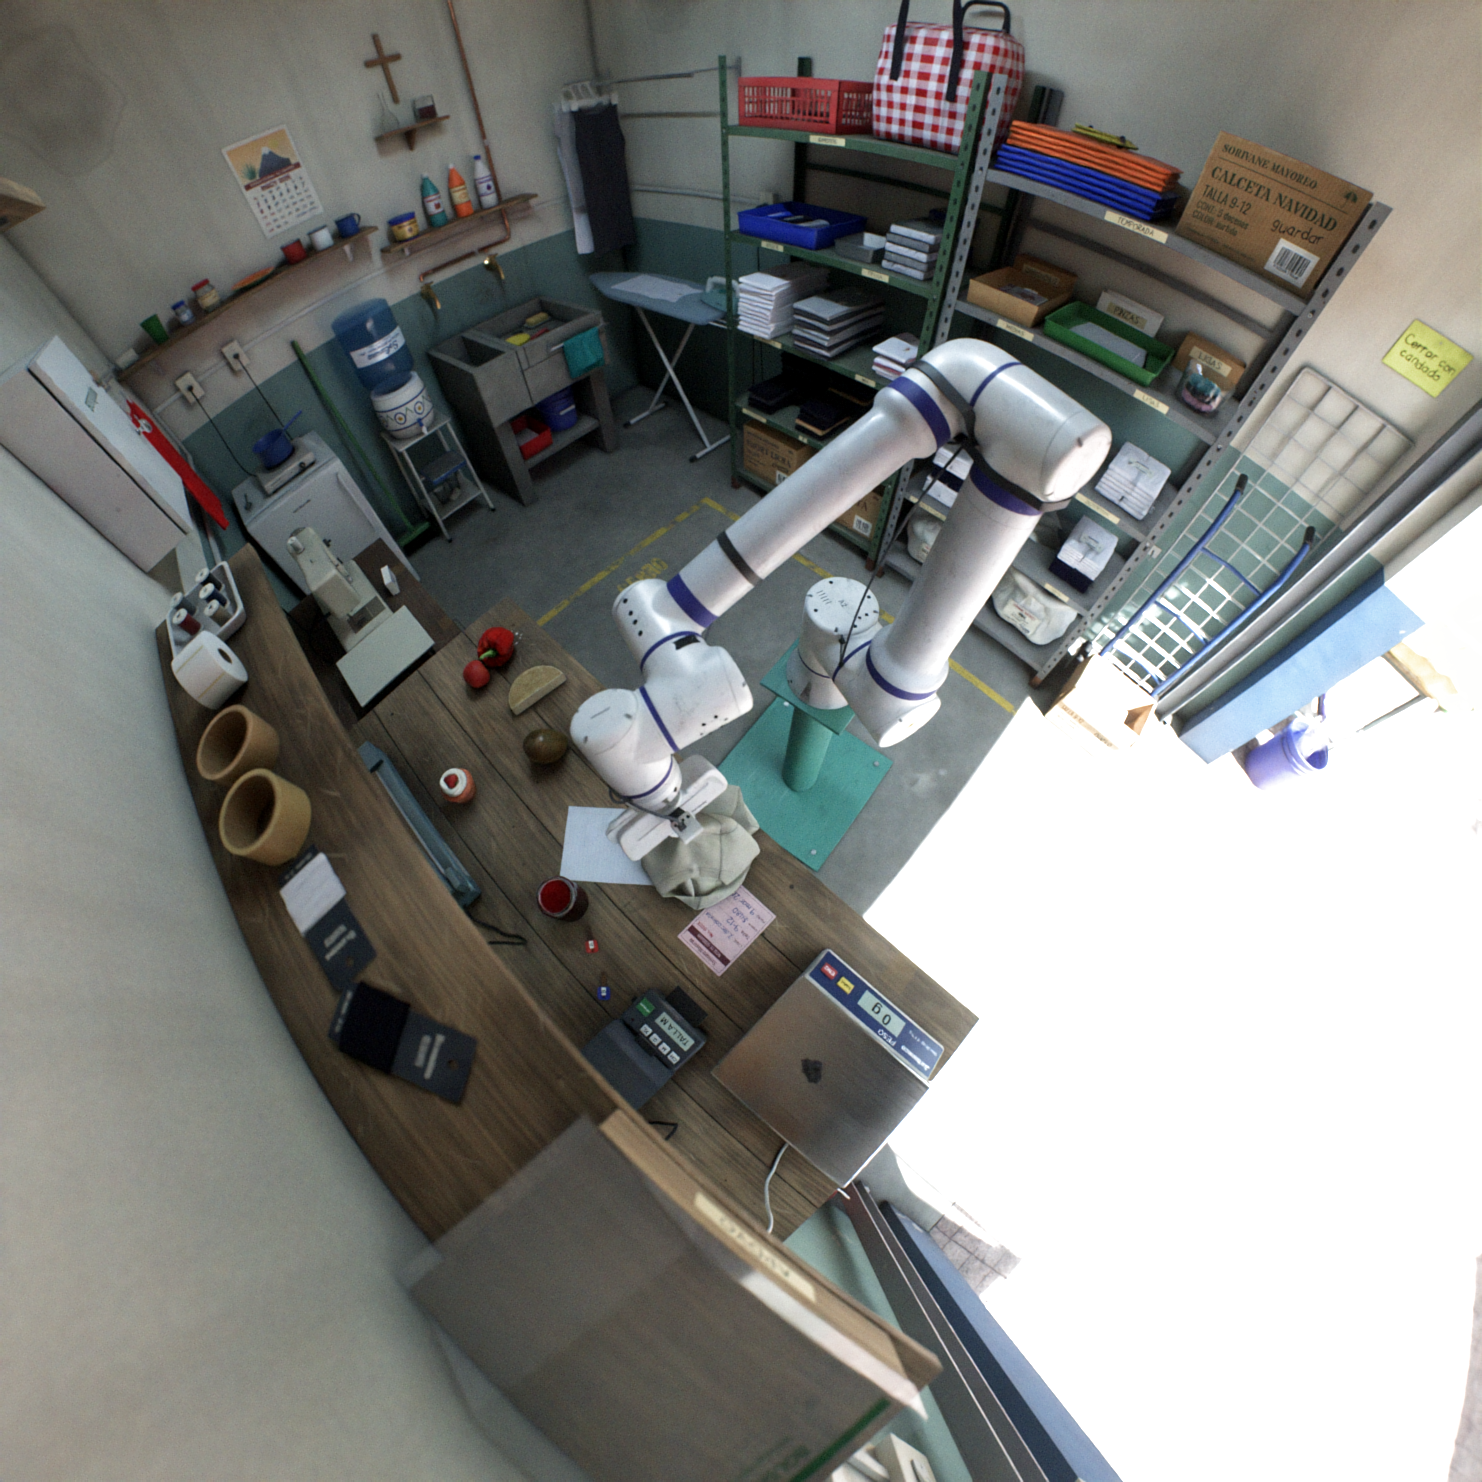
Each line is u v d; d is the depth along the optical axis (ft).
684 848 3.002
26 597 1.137
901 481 6.262
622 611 2.488
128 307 3.330
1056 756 6.540
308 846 1.524
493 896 3.175
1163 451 4.619
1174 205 2.801
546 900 2.902
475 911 3.132
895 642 2.992
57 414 1.413
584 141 5.152
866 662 3.268
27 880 0.708
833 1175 2.189
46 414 1.370
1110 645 5.956
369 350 5.445
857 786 6.420
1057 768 6.465
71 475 1.619
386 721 3.749
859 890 5.920
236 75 2.544
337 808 1.584
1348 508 3.313
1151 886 5.699
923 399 1.918
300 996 1.307
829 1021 2.544
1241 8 1.439
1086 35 2.167
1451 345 1.875
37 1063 0.506
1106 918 5.581
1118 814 6.145
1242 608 4.815
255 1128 0.879
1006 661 7.196
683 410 10.022
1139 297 3.661
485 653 3.701
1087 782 6.361
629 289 7.144
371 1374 0.571
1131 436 4.800
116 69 1.850
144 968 0.910
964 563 2.312
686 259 7.209
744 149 5.036
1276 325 2.875
